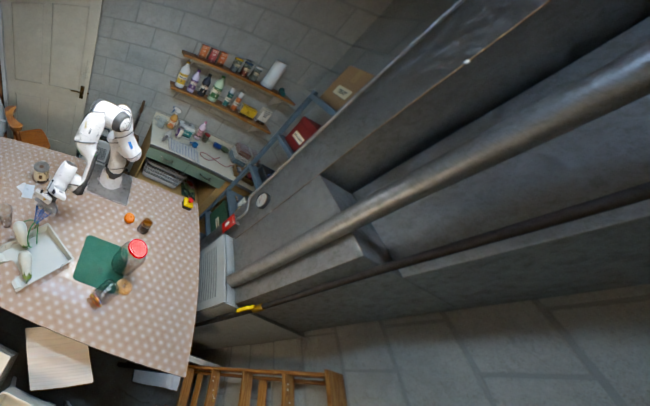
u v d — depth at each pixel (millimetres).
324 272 428
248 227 945
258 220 871
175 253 1173
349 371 430
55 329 978
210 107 1595
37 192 968
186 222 1293
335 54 690
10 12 1596
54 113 2443
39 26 1640
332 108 588
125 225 1284
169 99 1775
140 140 2331
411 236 253
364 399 340
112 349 914
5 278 1120
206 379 1308
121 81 1888
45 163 1411
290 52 870
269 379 741
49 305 1042
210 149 1761
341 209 409
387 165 333
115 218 1312
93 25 1439
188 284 1064
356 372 404
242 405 764
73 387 1508
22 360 1639
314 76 862
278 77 968
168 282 1079
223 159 1687
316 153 545
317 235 451
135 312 1004
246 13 874
